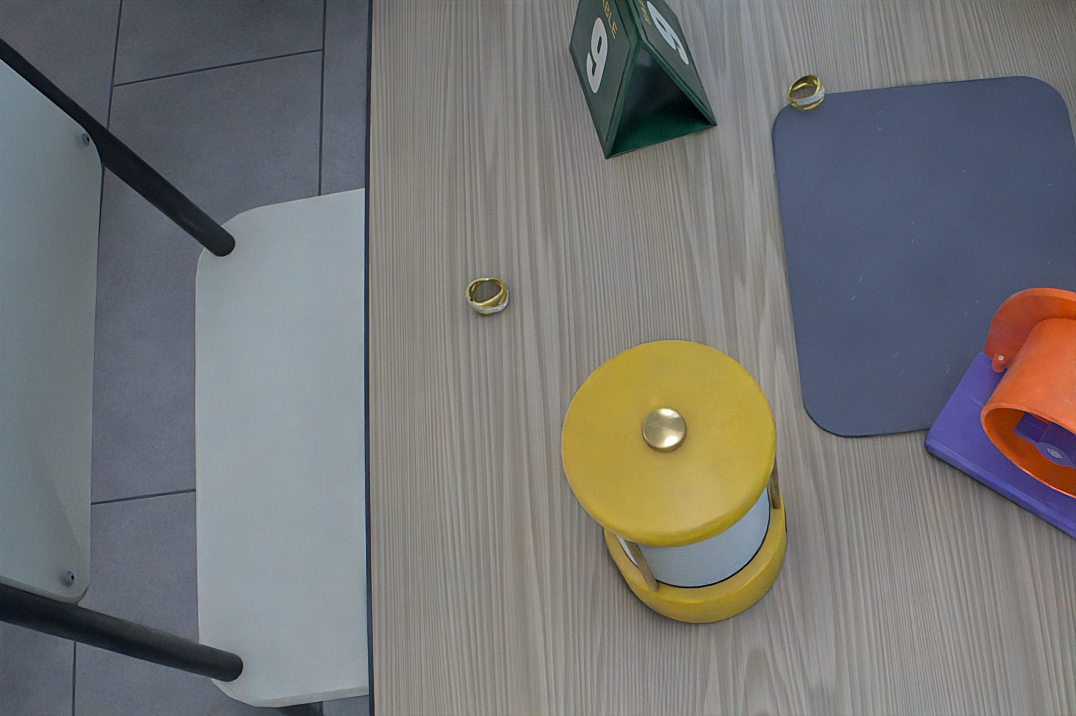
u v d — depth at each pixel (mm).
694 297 662
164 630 1412
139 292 1525
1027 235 661
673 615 607
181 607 1418
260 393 978
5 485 714
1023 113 680
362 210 1013
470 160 689
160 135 1584
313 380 981
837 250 663
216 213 1549
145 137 1584
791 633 615
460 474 642
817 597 619
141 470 1463
